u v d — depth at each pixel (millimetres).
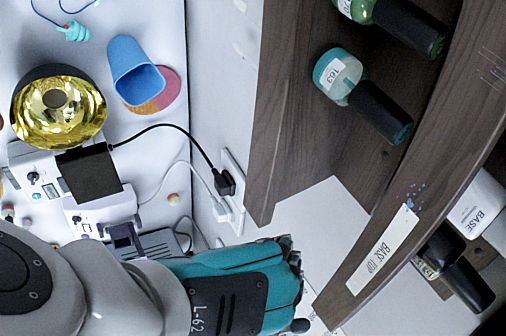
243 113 519
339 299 176
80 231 728
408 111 227
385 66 244
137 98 565
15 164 572
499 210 115
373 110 188
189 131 792
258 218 277
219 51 556
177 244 845
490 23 87
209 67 606
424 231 116
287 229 449
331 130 279
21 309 70
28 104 588
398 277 249
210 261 138
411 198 124
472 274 129
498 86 86
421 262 155
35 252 96
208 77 620
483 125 92
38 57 578
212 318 118
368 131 269
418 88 216
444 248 149
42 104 606
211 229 801
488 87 90
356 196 289
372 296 152
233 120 557
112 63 560
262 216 271
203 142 717
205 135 696
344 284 171
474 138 95
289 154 270
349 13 191
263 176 256
